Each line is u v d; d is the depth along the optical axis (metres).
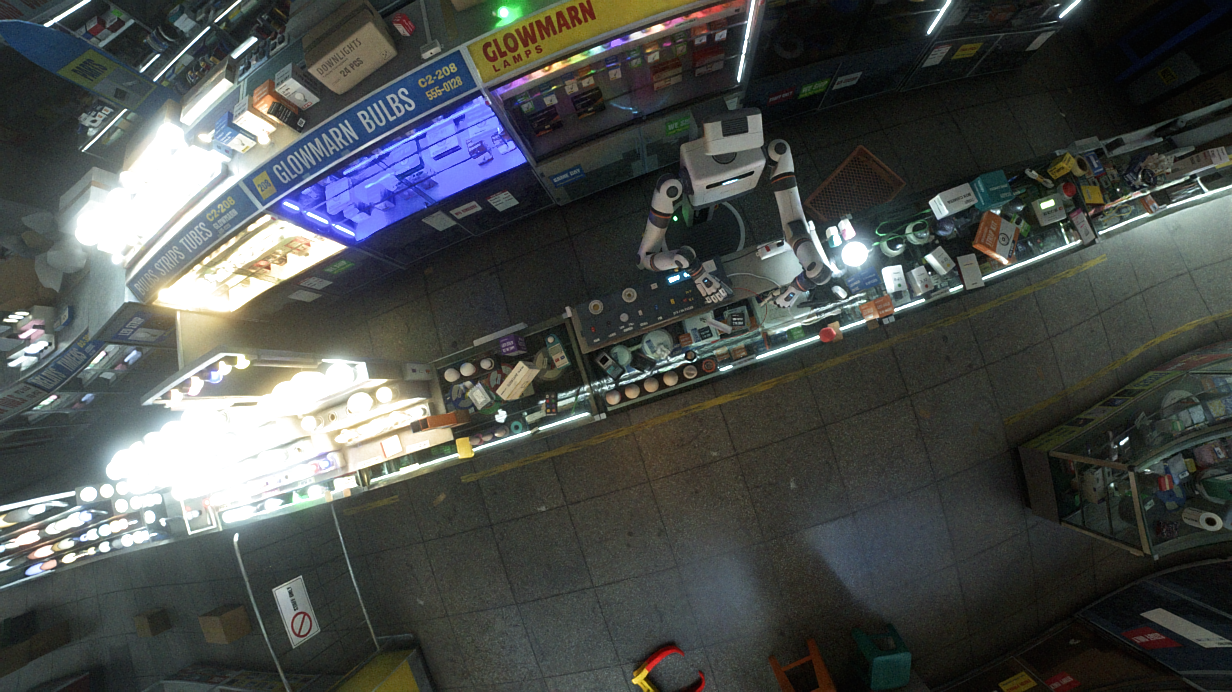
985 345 2.277
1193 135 1.285
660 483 2.536
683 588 2.460
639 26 1.472
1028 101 2.301
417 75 1.462
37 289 1.866
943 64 2.137
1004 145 2.326
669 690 2.414
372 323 2.957
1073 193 1.350
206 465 1.456
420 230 2.474
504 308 2.792
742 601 2.397
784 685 2.057
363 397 1.502
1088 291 2.156
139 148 1.647
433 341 2.860
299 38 1.600
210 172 1.530
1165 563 1.880
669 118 2.119
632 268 2.672
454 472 2.758
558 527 2.615
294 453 1.639
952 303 2.332
